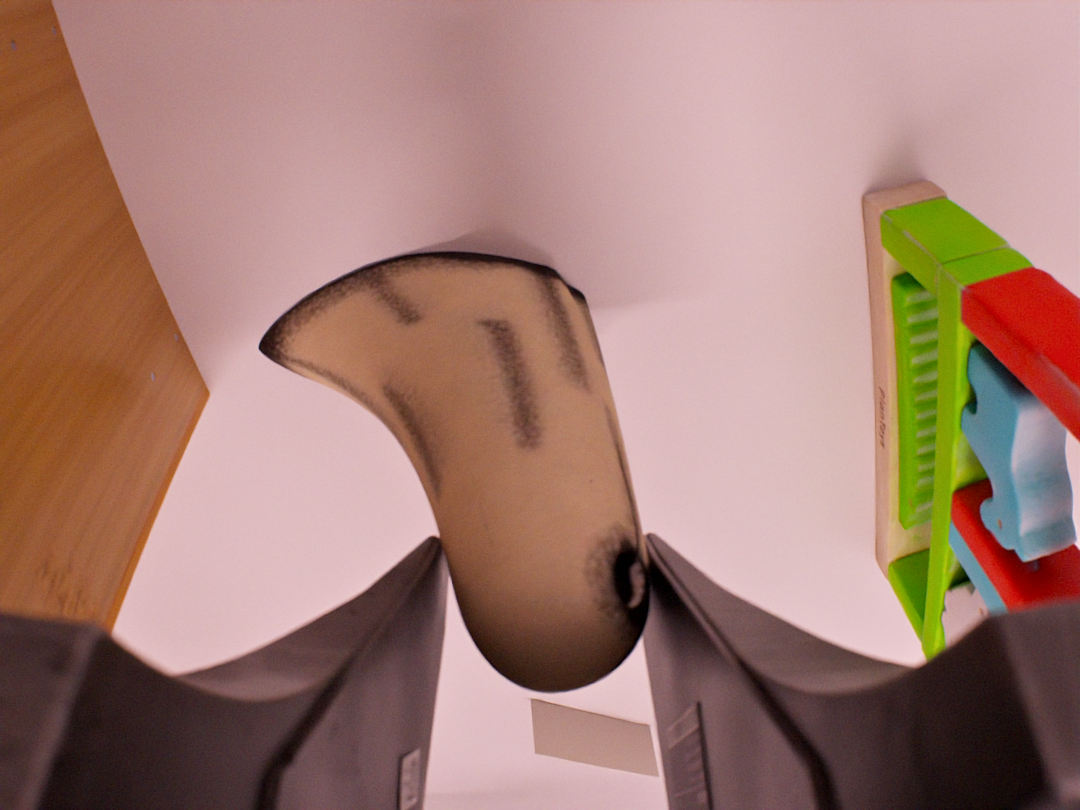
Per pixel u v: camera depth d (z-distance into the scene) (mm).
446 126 178
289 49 165
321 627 93
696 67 173
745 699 76
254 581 256
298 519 241
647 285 204
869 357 221
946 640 210
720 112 180
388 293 187
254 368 210
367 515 242
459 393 152
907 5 165
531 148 183
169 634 270
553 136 181
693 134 183
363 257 195
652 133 182
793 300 209
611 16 166
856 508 255
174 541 244
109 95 165
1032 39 169
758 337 215
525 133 180
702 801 94
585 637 114
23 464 127
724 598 103
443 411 151
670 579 115
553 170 186
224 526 241
